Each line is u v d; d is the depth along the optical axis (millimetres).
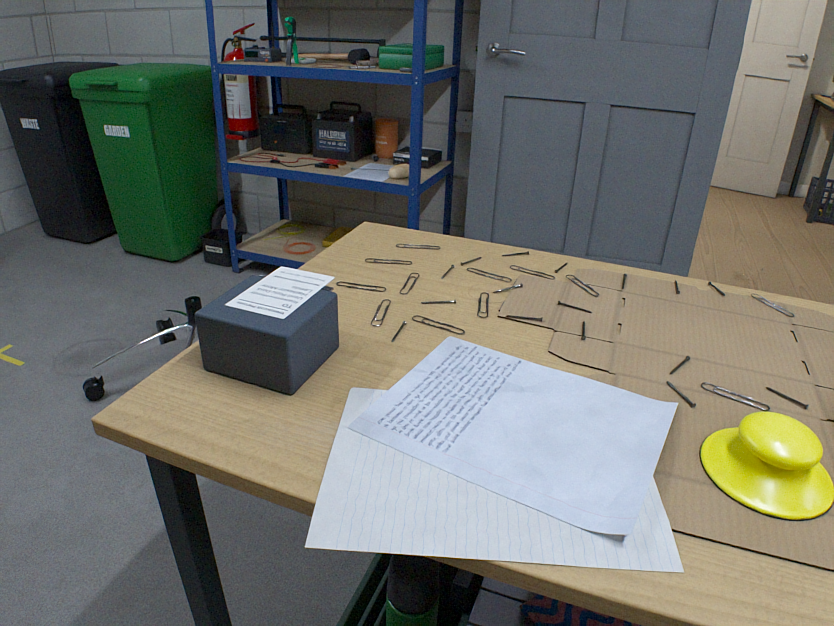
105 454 1589
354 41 2327
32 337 2123
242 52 2538
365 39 2312
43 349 2052
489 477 516
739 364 688
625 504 478
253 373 621
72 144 2667
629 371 669
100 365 1776
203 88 2572
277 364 601
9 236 3034
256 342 599
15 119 2660
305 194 2881
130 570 1260
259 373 618
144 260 2778
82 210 2828
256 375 621
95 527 1361
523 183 2283
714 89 1948
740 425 518
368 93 2528
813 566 429
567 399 617
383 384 640
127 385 1881
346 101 2583
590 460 535
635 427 577
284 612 1193
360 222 2833
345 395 620
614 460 534
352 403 607
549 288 859
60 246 2917
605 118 2086
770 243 3257
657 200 2185
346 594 1238
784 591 411
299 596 1229
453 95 2392
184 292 2487
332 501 487
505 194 2321
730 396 626
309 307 634
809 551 440
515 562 438
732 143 4110
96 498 1444
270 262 2573
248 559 1308
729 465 512
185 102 2509
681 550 447
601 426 577
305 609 1201
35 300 2386
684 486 506
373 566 891
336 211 2857
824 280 2815
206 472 529
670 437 566
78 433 1661
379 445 550
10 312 2288
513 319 774
